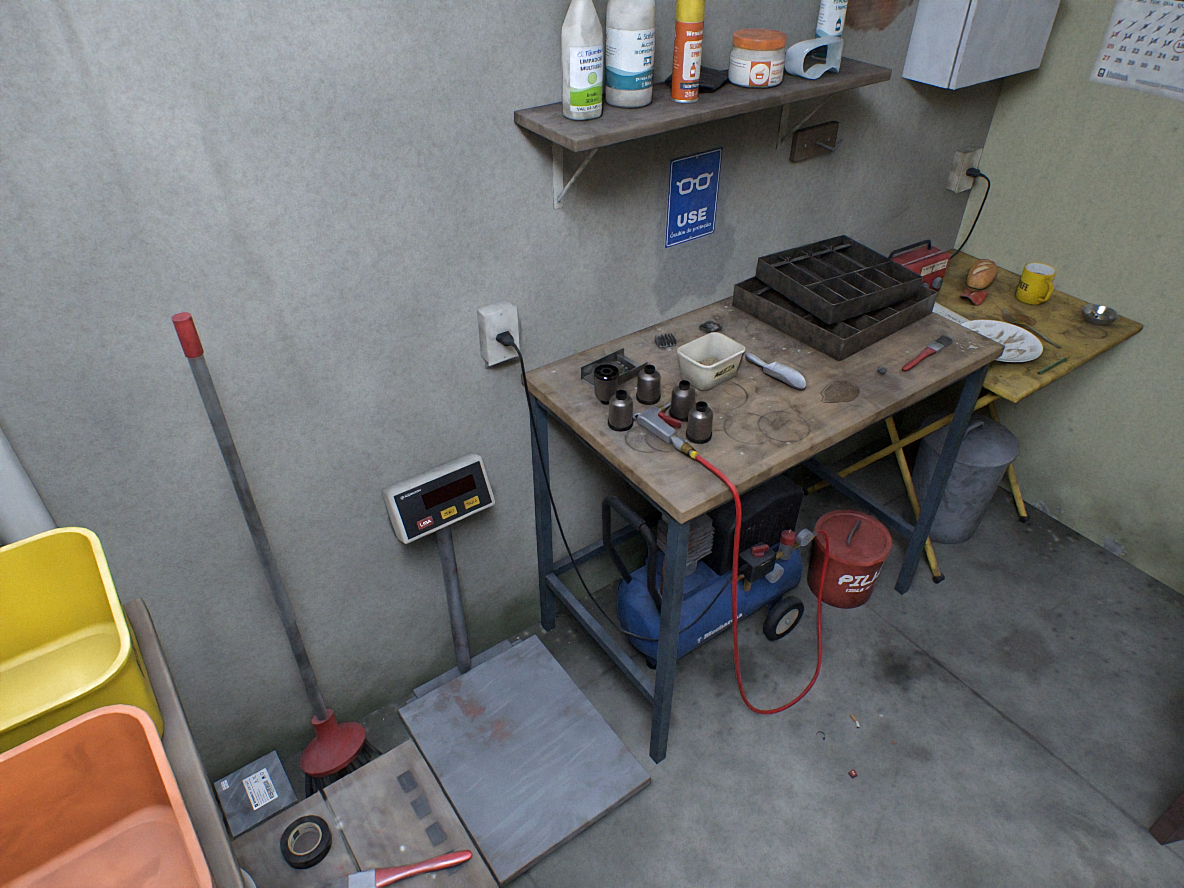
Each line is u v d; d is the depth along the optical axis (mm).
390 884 1031
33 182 1083
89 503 1352
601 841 1809
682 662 2190
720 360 1792
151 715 594
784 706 2064
